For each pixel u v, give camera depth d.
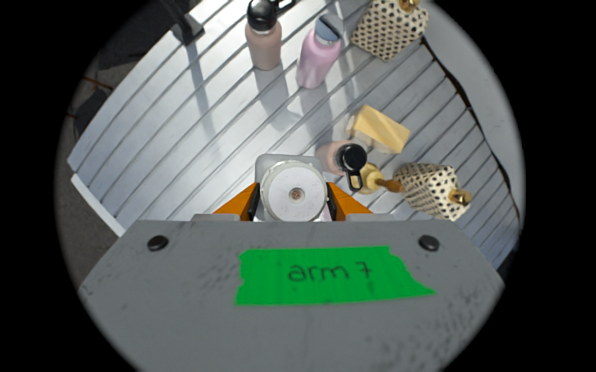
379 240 0.062
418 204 0.476
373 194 0.524
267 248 0.060
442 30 0.404
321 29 0.279
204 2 0.424
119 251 0.058
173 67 0.445
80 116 1.177
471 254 0.055
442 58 0.467
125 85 0.442
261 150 0.489
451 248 0.058
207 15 0.430
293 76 0.467
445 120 0.505
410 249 0.058
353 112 0.476
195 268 0.054
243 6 0.432
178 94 0.456
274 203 0.116
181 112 0.463
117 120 0.454
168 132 0.468
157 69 0.449
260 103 0.472
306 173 0.116
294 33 0.461
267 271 0.052
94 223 1.300
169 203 0.495
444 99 0.496
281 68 0.462
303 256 0.057
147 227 0.068
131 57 1.148
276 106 0.475
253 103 0.482
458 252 0.056
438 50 0.458
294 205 0.117
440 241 0.061
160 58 0.439
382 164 0.525
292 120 0.483
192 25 0.421
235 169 0.492
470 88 0.473
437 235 0.063
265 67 0.440
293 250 0.059
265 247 0.060
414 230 0.066
